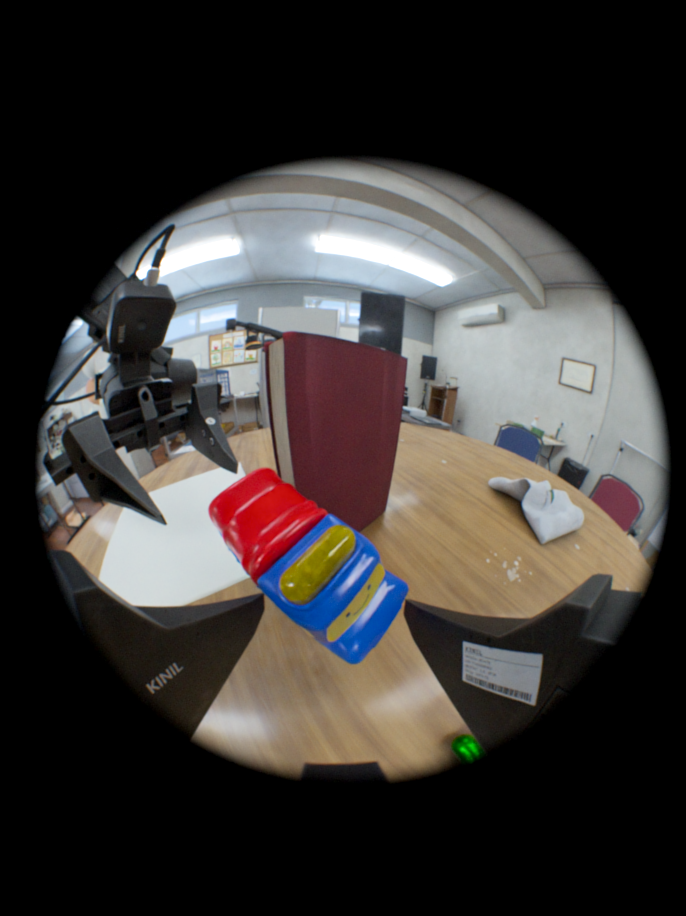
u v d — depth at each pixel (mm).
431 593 157
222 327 2389
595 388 831
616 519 302
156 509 53
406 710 56
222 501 64
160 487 277
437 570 183
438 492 330
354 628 53
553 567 146
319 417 122
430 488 342
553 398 1524
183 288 1339
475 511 278
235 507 62
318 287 2533
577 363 970
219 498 64
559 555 160
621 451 591
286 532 57
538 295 924
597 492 474
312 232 1015
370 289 2751
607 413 739
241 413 3415
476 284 1695
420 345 3761
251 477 75
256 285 2132
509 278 918
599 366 662
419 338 3659
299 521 61
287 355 88
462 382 3268
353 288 2707
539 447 909
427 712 51
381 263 1778
